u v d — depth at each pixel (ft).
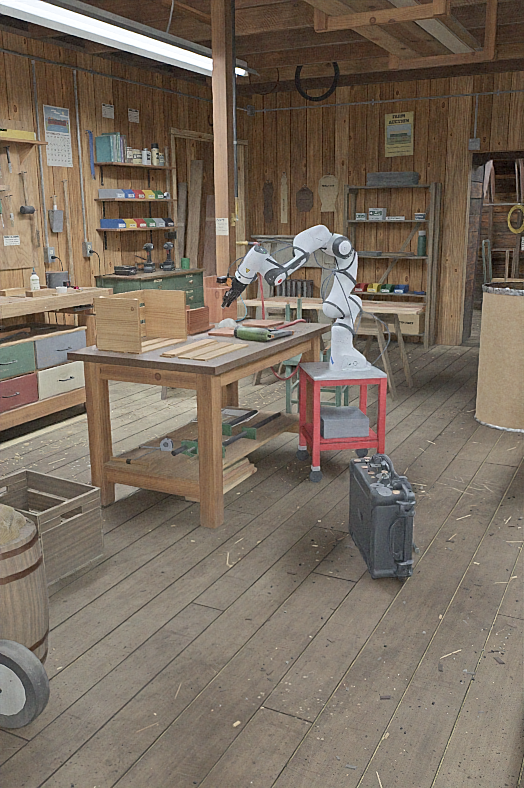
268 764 6.242
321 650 7.853
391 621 8.400
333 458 13.950
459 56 15.037
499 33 18.202
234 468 12.797
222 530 10.834
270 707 6.958
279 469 13.404
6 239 17.149
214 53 13.714
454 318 25.279
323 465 13.571
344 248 11.903
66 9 11.237
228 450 12.183
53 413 17.237
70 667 7.600
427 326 24.732
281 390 19.273
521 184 33.856
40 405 15.664
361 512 9.663
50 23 12.247
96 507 9.822
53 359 15.968
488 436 15.227
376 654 7.778
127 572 9.591
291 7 16.371
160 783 6.048
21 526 7.411
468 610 8.612
